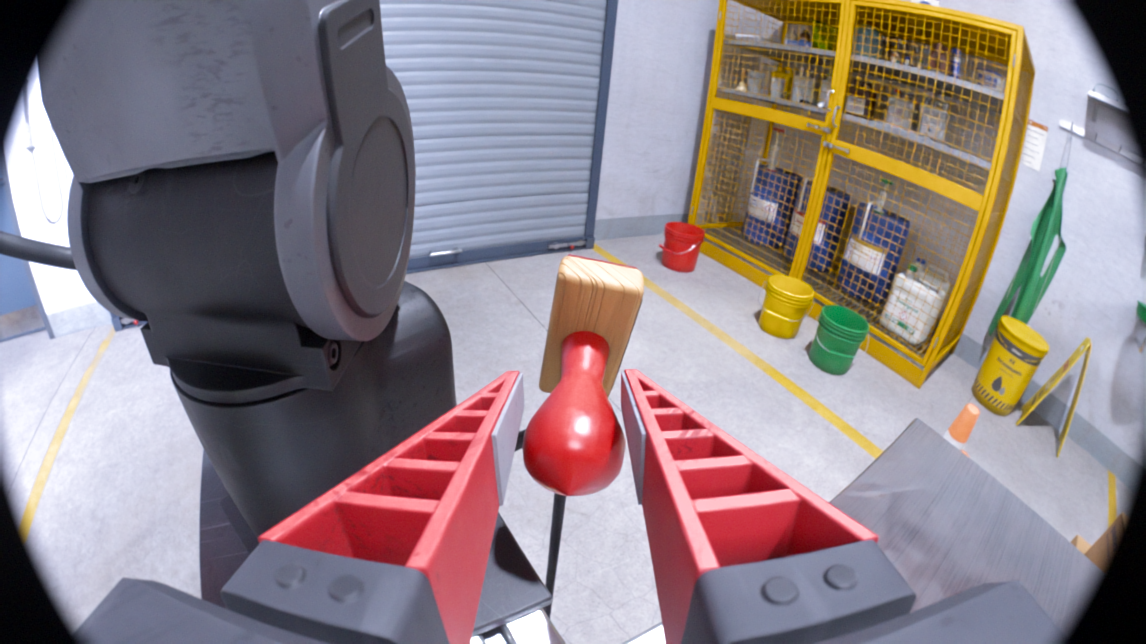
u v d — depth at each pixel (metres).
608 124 2.818
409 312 0.133
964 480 0.234
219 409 0.082
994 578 0.158
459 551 0.065
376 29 0.071
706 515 0.063
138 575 0.709
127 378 1.373
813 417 1.673
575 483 0.122
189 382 0.081
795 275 2.522
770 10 2.567
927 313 1.924
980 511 0.207
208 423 0.084
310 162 0.062
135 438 1.121
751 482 0.077
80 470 0.896
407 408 0.134
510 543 0.154
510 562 0.147
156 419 1.233
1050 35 1.128
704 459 0.080
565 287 0.153
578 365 0.153
